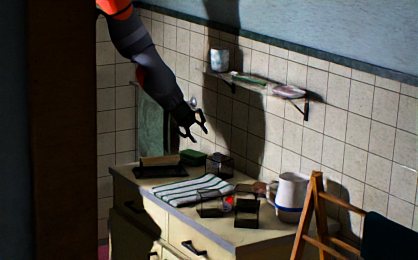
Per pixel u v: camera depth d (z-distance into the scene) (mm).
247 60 3265
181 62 3686
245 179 3333
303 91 2954
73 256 1159
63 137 1098
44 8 1034
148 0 3867
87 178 1133
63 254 1150
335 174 2924
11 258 1135
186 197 3088
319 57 2898
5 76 1056
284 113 3117
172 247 3125
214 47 3311
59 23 1049
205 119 3404
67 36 1059
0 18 1031
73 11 1053
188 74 3652
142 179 3324
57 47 1057
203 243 2929
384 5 2617
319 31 2894
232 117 3412
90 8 1063
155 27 3834
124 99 4048
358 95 2766
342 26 2793
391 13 2597
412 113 2575
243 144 3375
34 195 1107
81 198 1138
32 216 1124
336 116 2874
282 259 2867
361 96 2754
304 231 2627
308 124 3008
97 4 3165
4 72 1053
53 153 1098
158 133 3774
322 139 2955
